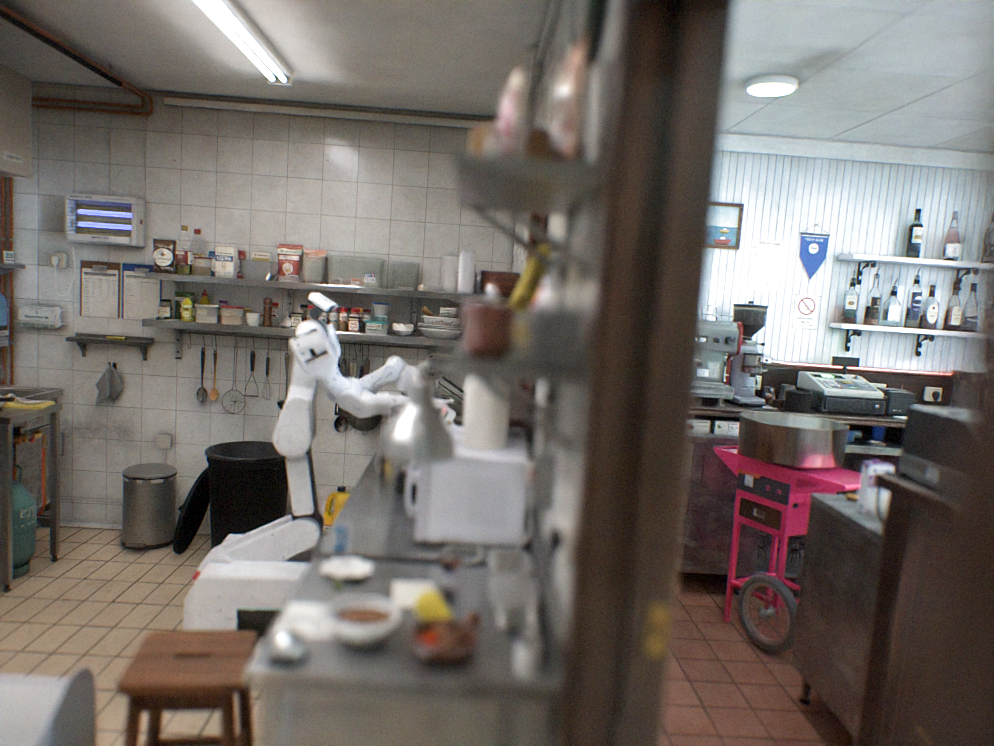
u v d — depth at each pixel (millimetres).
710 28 1187
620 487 1268
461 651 1443
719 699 3031
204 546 4344
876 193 4442
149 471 4212
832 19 2585
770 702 3035
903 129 3984
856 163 4420
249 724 2278
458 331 4222
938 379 4560
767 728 2842
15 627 3225
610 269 1227
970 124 3796
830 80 3249
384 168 4355
